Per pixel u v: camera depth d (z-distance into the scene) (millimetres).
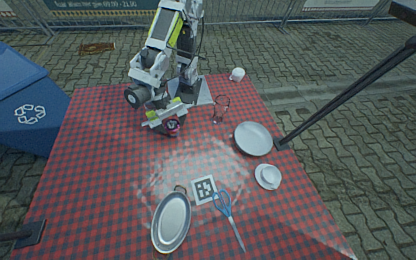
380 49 2636
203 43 2478
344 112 1719
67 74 1875
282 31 2852
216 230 450
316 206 500
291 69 2164
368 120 1670
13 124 865
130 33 2557
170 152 587
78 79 1837
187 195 501
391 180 1284
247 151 595
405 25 3337
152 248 419
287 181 543
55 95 988
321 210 494
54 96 986
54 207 464
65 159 552
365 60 2403
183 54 574
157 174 536
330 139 1497
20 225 993
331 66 2257
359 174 1301
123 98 740
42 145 1059
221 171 553
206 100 740
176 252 417
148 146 598
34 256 399
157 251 416
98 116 671
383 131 1587
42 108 957
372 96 1903
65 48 2209
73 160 552
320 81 2031
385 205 1167
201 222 459
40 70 865
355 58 2423
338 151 1422
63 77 1844
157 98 471
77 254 405
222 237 441
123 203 479
